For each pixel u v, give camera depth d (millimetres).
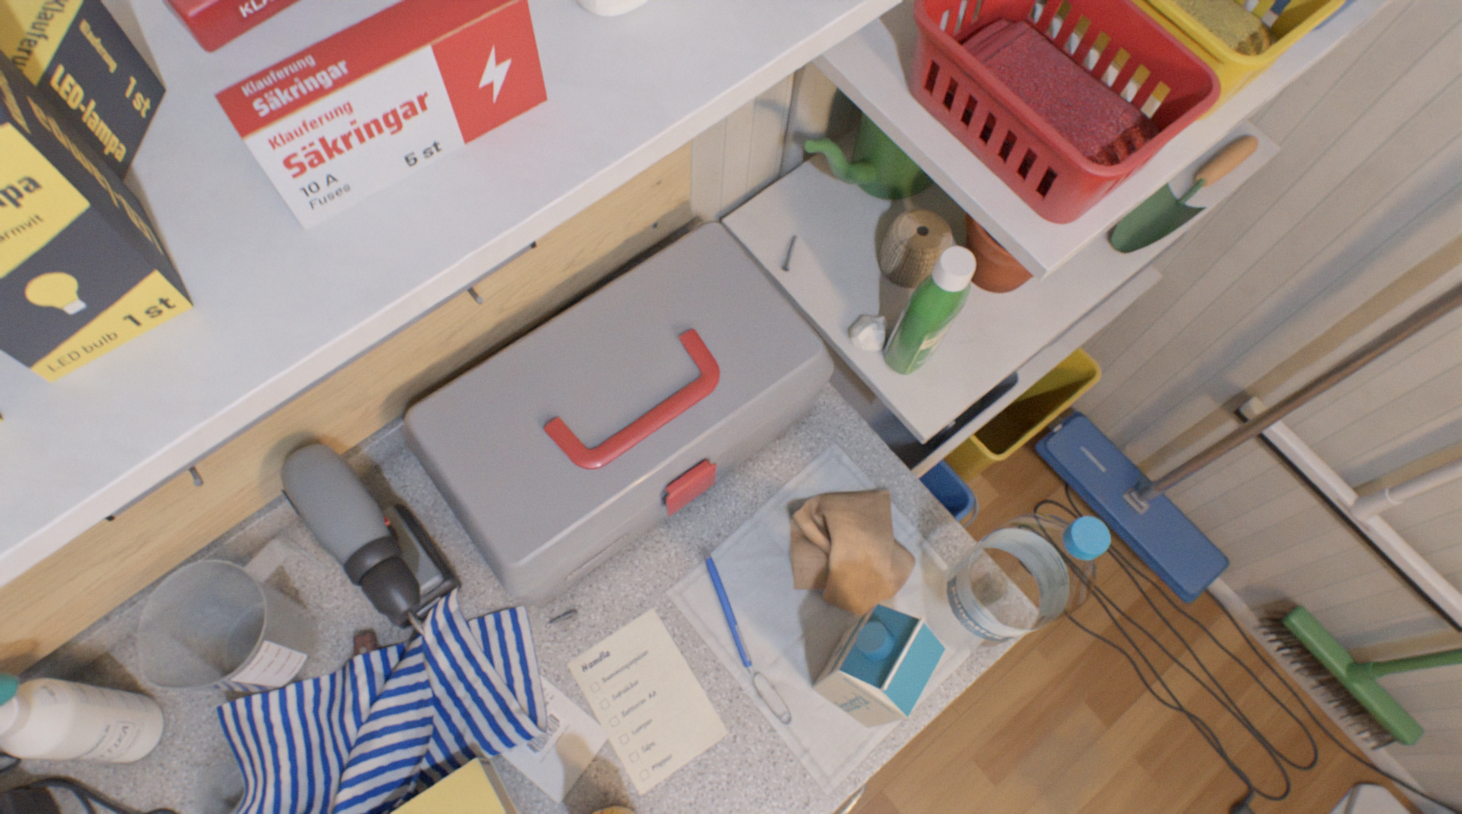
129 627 953
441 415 882
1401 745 1720
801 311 1104
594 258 970
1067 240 703
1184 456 1747
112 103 380
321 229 390
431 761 917
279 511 976
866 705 843
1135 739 1814
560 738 940
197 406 360
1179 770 1795
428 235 391
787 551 1015
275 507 969
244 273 382
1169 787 1783
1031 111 640
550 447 873
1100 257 1129
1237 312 1436
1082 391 1710
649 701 955
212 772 921
